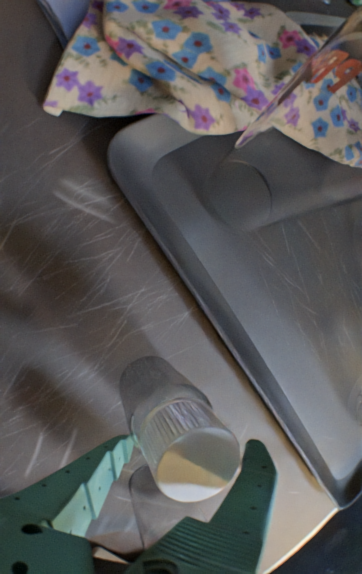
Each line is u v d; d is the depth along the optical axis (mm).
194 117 145
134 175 151
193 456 74
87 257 150
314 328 193
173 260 142
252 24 161
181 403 93
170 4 131
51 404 140
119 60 139
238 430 176
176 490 72
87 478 69
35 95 139
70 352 145
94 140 152
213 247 169
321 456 196
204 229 167
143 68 131
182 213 163
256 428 180
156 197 158
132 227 158
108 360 151
